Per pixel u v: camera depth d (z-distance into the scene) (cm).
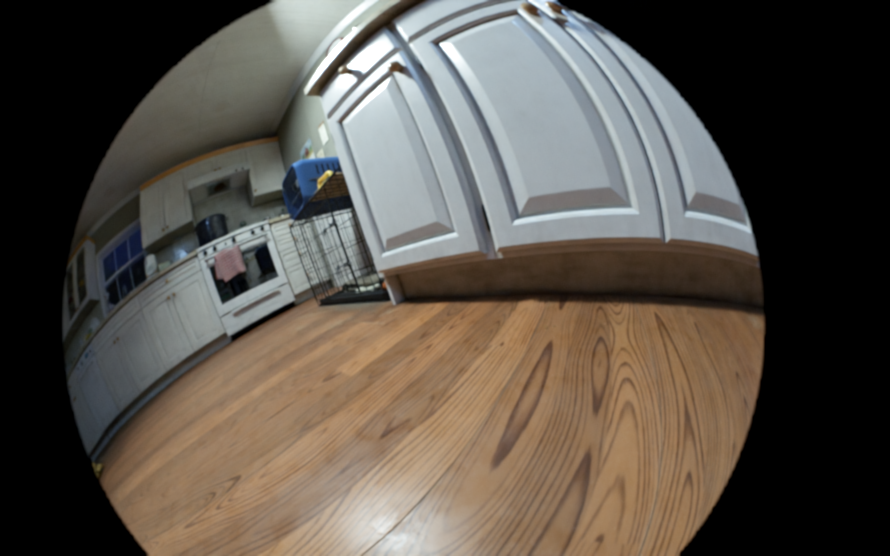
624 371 17.3
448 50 18.3
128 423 47.6
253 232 153.8
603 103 10.8
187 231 136.1
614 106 9.7
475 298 55.9
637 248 21.5
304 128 136.5
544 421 17.7
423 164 39.4
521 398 21.7
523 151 25.9
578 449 13.2
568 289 39.7
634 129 10.0
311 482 18.3
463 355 33.8
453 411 23.7
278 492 17.0
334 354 50.8
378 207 53.5
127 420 55.0
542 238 32.0
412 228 50.0
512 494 12.5
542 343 29.1
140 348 80.2
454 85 24.0
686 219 10.5
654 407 11.2
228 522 11.5
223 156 130.3
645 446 9.0
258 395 41.7
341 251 185.6
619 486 8.0
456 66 21.0
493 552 8.5
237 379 56.8
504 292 51.3
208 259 124.5
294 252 192.8
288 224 181.3
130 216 64.1
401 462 19.1
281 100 120.4
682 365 11.5
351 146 48.2
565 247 31.4
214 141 114.7
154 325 93.8
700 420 5.3
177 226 113.6
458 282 59.3
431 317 53.3
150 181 64.3
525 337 32.2
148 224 82.8
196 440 27.9
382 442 22.3
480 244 41.1
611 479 9.0
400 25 14.9
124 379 60.0
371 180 50.1
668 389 11.2
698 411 6.1
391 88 30.9
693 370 9.6
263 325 161.8
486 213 37.2
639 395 13.5
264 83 79.2
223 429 30.9
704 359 8.8
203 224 118.7
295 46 48.3
